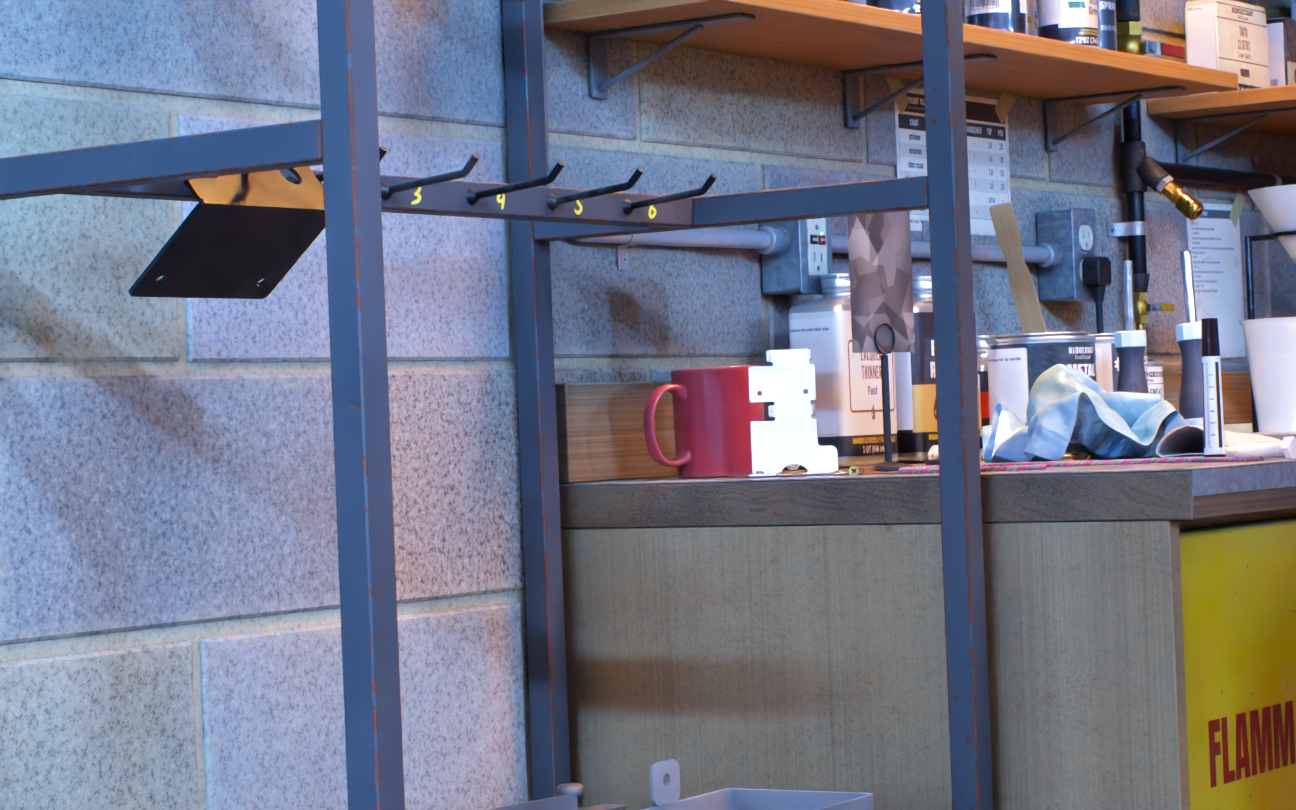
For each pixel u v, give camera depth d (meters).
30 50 2.119
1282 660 2.466
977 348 3.096
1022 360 2.849
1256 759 2.417
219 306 2.270
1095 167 3.502
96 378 2.163
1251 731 2.409
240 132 1.775
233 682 2.269
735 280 2.860
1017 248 3.141
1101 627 2.298
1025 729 2.339
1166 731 2.268
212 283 1.958
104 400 2.168
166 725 2.208
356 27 1.729
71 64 2.151
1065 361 2.845
